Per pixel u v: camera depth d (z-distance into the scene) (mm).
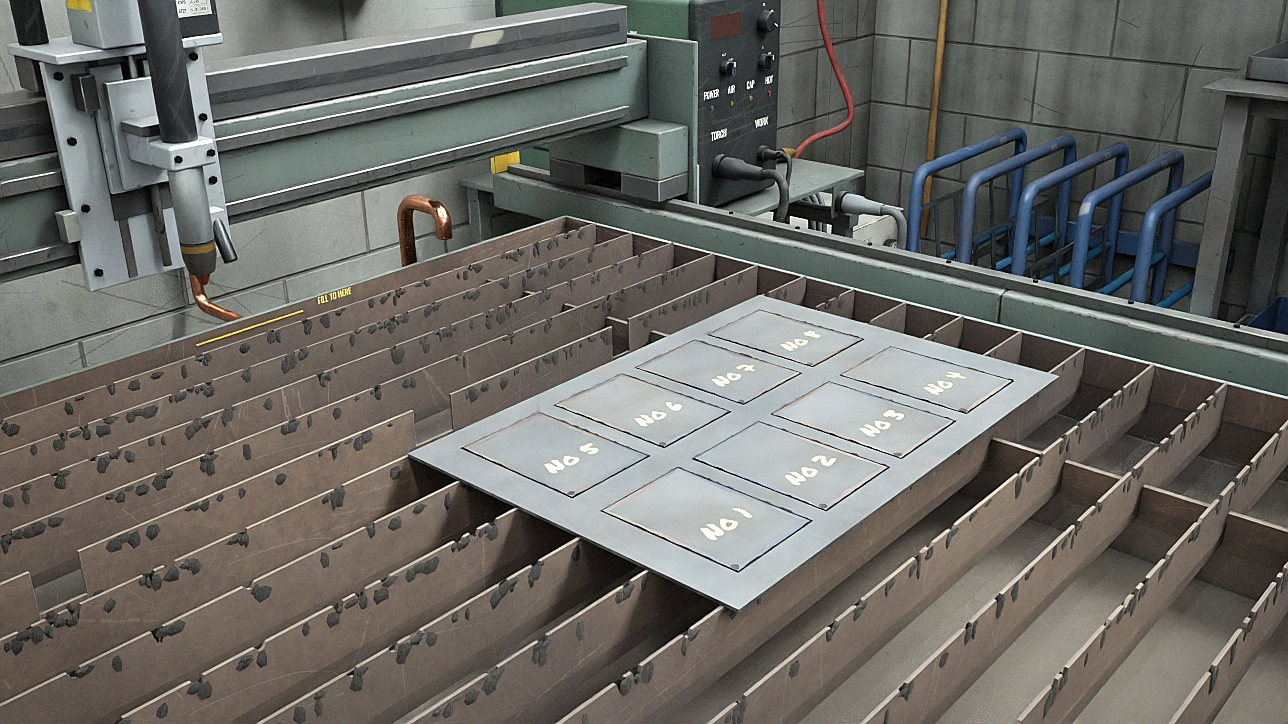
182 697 858
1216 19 3121
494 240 1803
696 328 1445
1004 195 3652
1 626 986
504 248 1822
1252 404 1290
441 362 1375
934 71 3594
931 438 1180
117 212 1301
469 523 1142
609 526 1037
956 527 1037
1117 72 3324
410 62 1572
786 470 1122
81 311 2109
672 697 910
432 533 1109
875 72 3813
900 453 1149
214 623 955
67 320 2095
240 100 1409
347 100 1511
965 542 1061
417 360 1448
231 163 1415
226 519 1121
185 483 1167
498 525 1059
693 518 1047
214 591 1039
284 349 1487
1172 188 3236
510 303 1545
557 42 1757
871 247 1679
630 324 1489
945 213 3802
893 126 3829
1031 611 1003
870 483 1098
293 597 1007
